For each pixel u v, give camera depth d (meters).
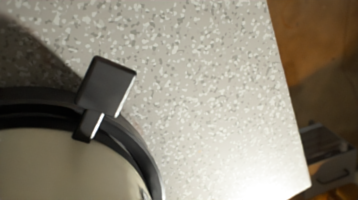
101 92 0.196
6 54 0.212
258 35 0.259
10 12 0.204
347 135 1.653
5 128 0.196
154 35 0.235
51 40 0.217
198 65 0.254
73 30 0.219
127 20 0.226
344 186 1.693
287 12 1.310
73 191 0.167
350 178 1.409
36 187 0.161
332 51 1.440
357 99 1.584
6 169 0.168
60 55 0.222
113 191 0.184
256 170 0.309
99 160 0.198
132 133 0.233
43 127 0.203
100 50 0.228
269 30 0.260
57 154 0.185
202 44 0.248
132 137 0.233
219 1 0.240
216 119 0.276
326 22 1.378
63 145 0.193
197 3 0.236
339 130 1.625
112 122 0.225
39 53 0.218
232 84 0.268
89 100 0.195
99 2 0.217
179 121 0.267
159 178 0.253
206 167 0.291
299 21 1.340
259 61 0.268
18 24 0.208
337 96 1.542
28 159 0.176
